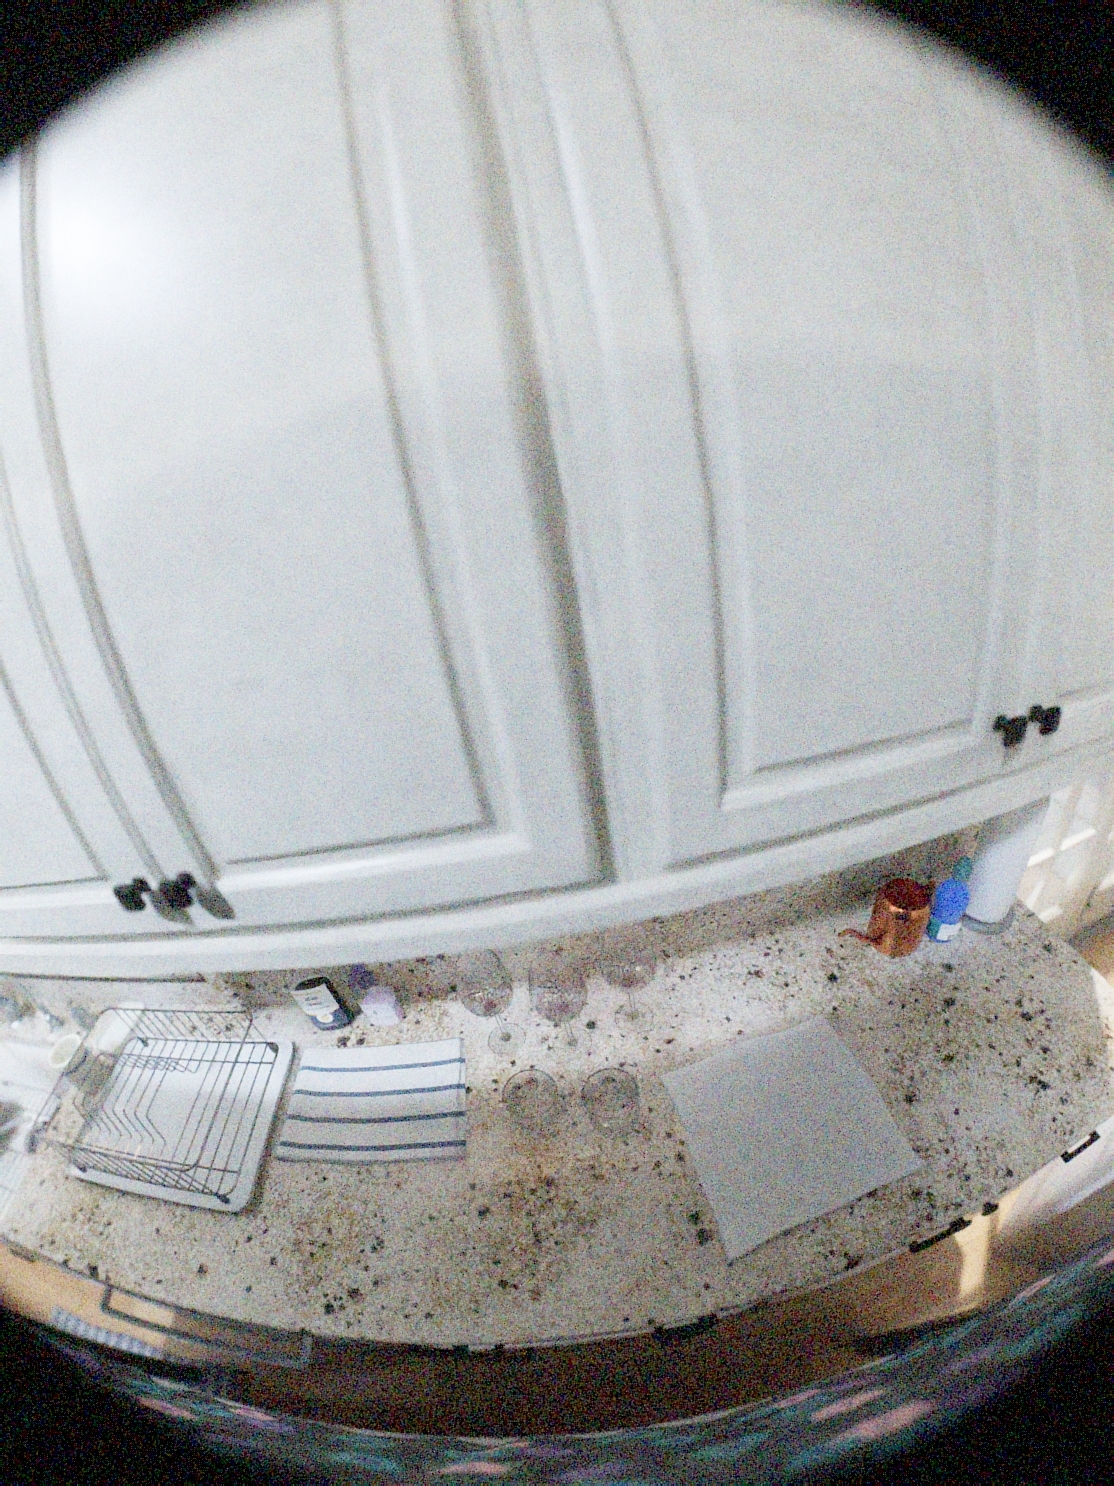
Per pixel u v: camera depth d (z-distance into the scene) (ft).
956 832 2.954
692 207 0.740
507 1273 1.463
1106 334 0.801
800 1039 2.275
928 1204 1.325
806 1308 2.403
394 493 0.948
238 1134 2.070
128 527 0.888
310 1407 1.865
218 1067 2.488
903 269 0.780
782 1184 1.622
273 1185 1.823
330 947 1.432
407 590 1.034
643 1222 1.612
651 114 0.637
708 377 0.921
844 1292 2.424
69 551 0.880
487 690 1.157
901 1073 1.930
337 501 0.940
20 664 0.960
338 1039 2.720
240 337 0.764
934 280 0.787
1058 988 1.961
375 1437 0.792
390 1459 0.549
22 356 0.651
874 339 0.861
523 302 0.856
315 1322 1.218
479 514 0.981
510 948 2.902
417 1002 2.963
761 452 0.971
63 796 1.158
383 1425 1.815
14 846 1.185
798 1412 0.601
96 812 1.163
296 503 0.930
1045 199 0.626
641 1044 2.485
